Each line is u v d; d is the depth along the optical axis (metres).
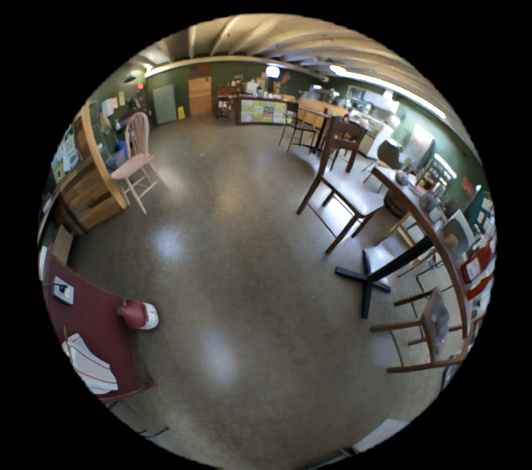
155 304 0.684
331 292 0.873
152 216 1.049
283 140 2.436
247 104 2.507
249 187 1.377
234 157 1.751
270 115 2.957
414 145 2.232
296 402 0.471
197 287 0.795
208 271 0.862
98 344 0.206
